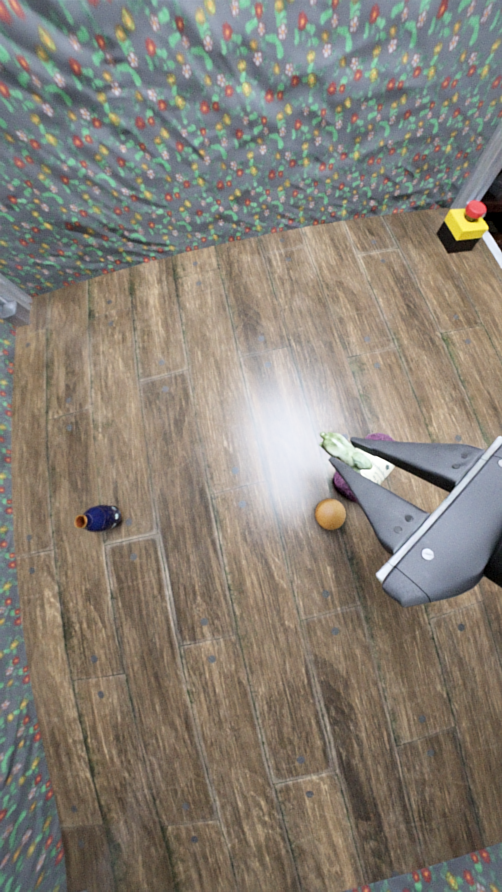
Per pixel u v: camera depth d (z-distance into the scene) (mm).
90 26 198
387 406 417
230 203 423
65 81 227
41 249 403
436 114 335
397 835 287
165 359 445
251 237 499
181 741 323
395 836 287
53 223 370
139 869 283
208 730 326
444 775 303
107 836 292
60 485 404
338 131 345
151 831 295
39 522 392
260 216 460
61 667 346
